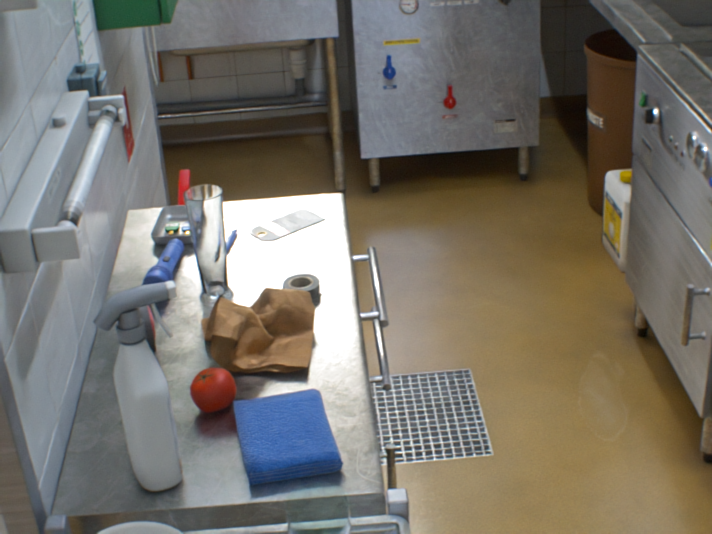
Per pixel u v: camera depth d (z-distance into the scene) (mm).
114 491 1419
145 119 2623
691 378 2693
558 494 2683
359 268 3746
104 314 1318
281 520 1405
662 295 2884
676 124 2651
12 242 1320
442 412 3035
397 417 3002
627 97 3682
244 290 1864
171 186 4430
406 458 2845
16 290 1396
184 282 1900
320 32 3895
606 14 3255
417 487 2740
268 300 1713
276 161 4590
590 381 3092
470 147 4163
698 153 2501
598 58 3687
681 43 2907
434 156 4544
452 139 4143
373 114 4075
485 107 4091
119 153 2234
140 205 2452
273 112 4784
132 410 1351
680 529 2541
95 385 1637
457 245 3851
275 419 1499
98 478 1444
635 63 3602
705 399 2612
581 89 4825
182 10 3823
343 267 1915
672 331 2822
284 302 1704
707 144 2448
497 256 3765
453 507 2666
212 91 4720
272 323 1712
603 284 3560
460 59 3997
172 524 1397
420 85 4034
